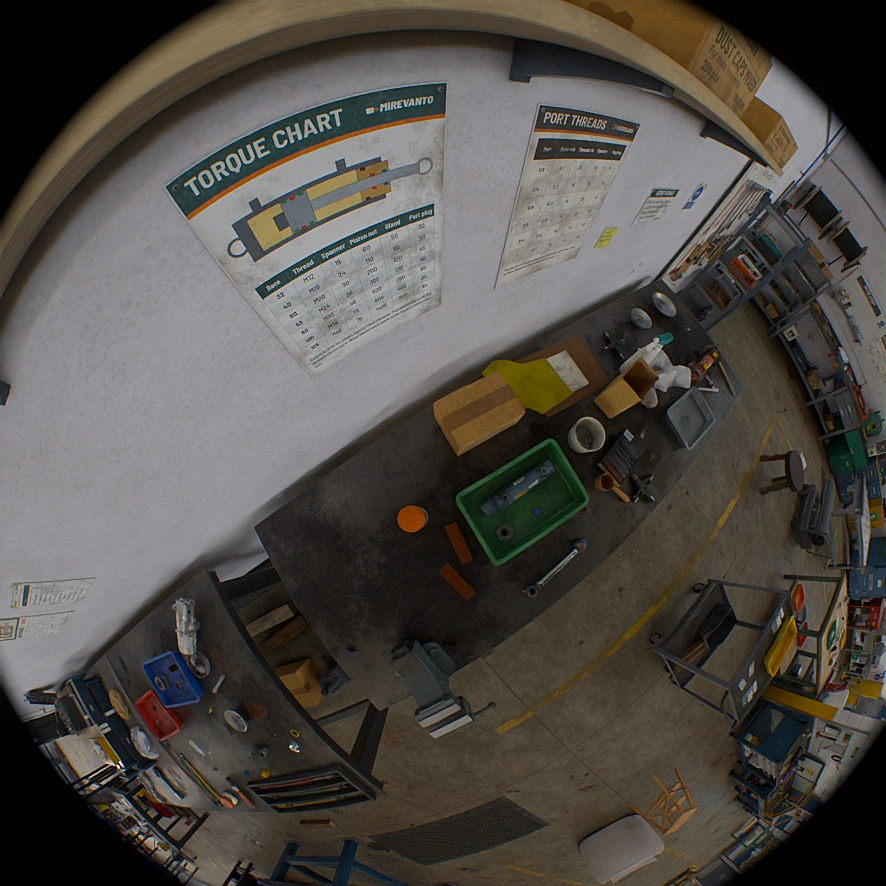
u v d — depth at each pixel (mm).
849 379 1371
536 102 188
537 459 889
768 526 1803
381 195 258
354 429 829
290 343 390
